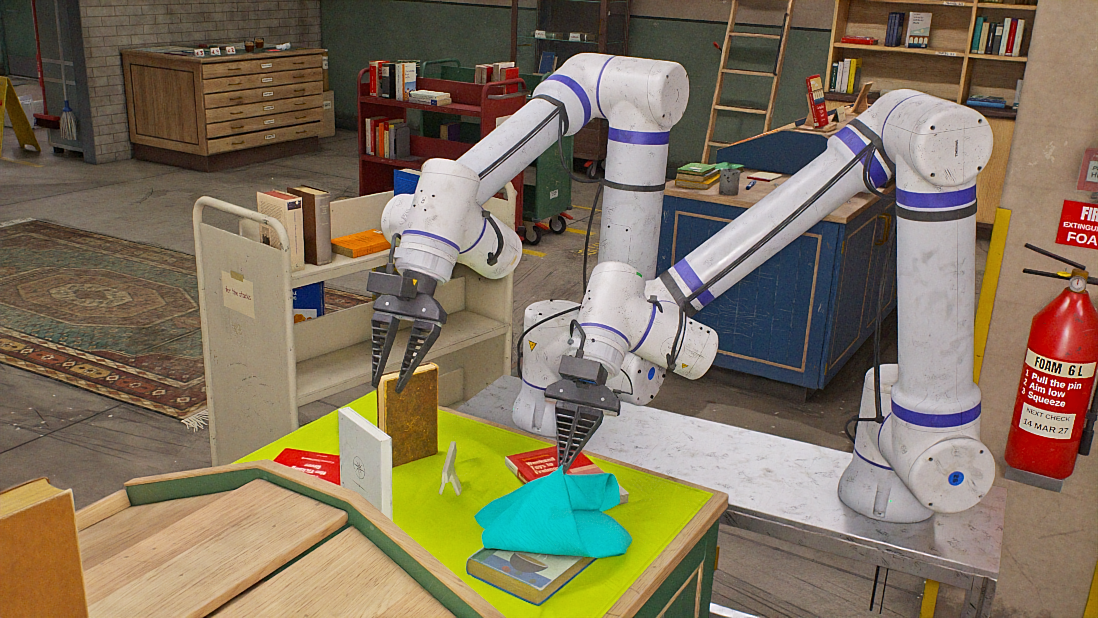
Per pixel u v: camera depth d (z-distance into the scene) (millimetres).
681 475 2243
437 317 1638
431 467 1880
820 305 4034
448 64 9217
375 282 1610
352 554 1348
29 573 1033
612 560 1614
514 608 1487
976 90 7019
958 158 1676
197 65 7627
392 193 3126
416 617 1306
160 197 7126
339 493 1393
